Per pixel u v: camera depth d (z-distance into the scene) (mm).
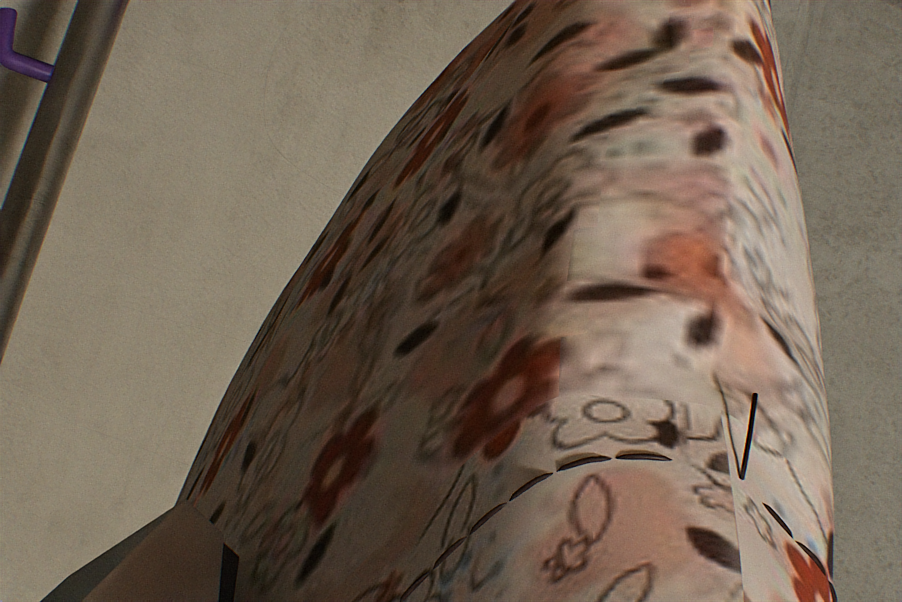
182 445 1382
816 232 1553
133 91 1442
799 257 149
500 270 145
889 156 1584
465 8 1523
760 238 143
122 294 1400
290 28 1484
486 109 166
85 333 1387
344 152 1468
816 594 123
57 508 1350
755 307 137
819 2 1617
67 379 1375
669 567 115
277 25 1482
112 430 1373
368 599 132
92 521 1353
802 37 1595
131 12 1458
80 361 1381
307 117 1469
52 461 1358
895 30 1624
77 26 1205
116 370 1385
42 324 1381
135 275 1406
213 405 1395
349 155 1468
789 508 127
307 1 1493
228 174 1442
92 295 1395
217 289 1418
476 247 151
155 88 1447
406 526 133
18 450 1354
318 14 1493
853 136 1581
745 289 138
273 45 1477
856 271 1550
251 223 1437
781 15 1590
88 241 1405
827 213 1558
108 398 1379
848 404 1518
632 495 120
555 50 162
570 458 123
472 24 1521
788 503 127
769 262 143
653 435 124
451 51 1510
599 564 117
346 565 137
